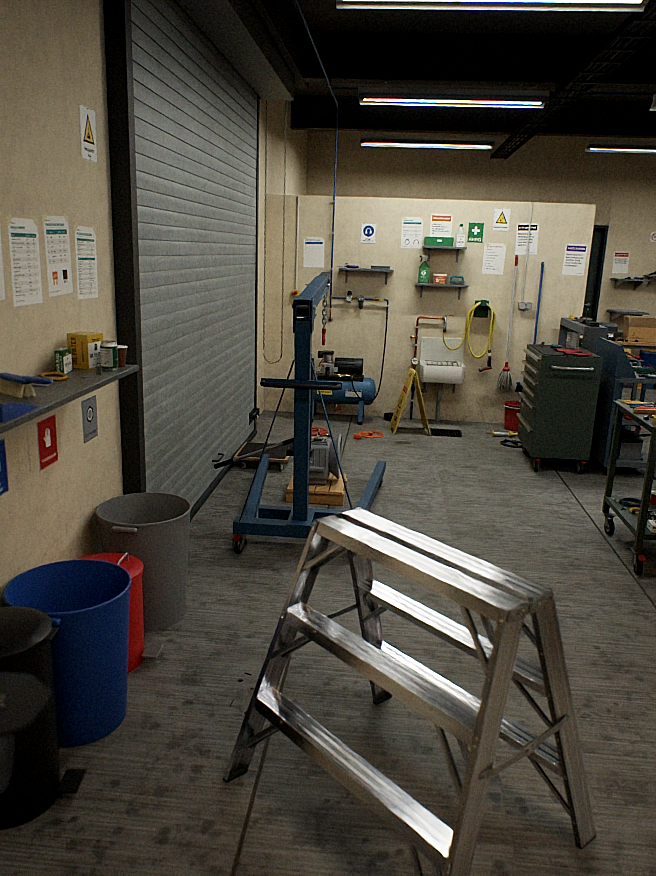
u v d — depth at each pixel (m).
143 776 2.347
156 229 3.650
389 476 5.572
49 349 2.754
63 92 2.749
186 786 2.311
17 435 2.551
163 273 3.801
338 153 10.051
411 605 2.326
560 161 9.824
